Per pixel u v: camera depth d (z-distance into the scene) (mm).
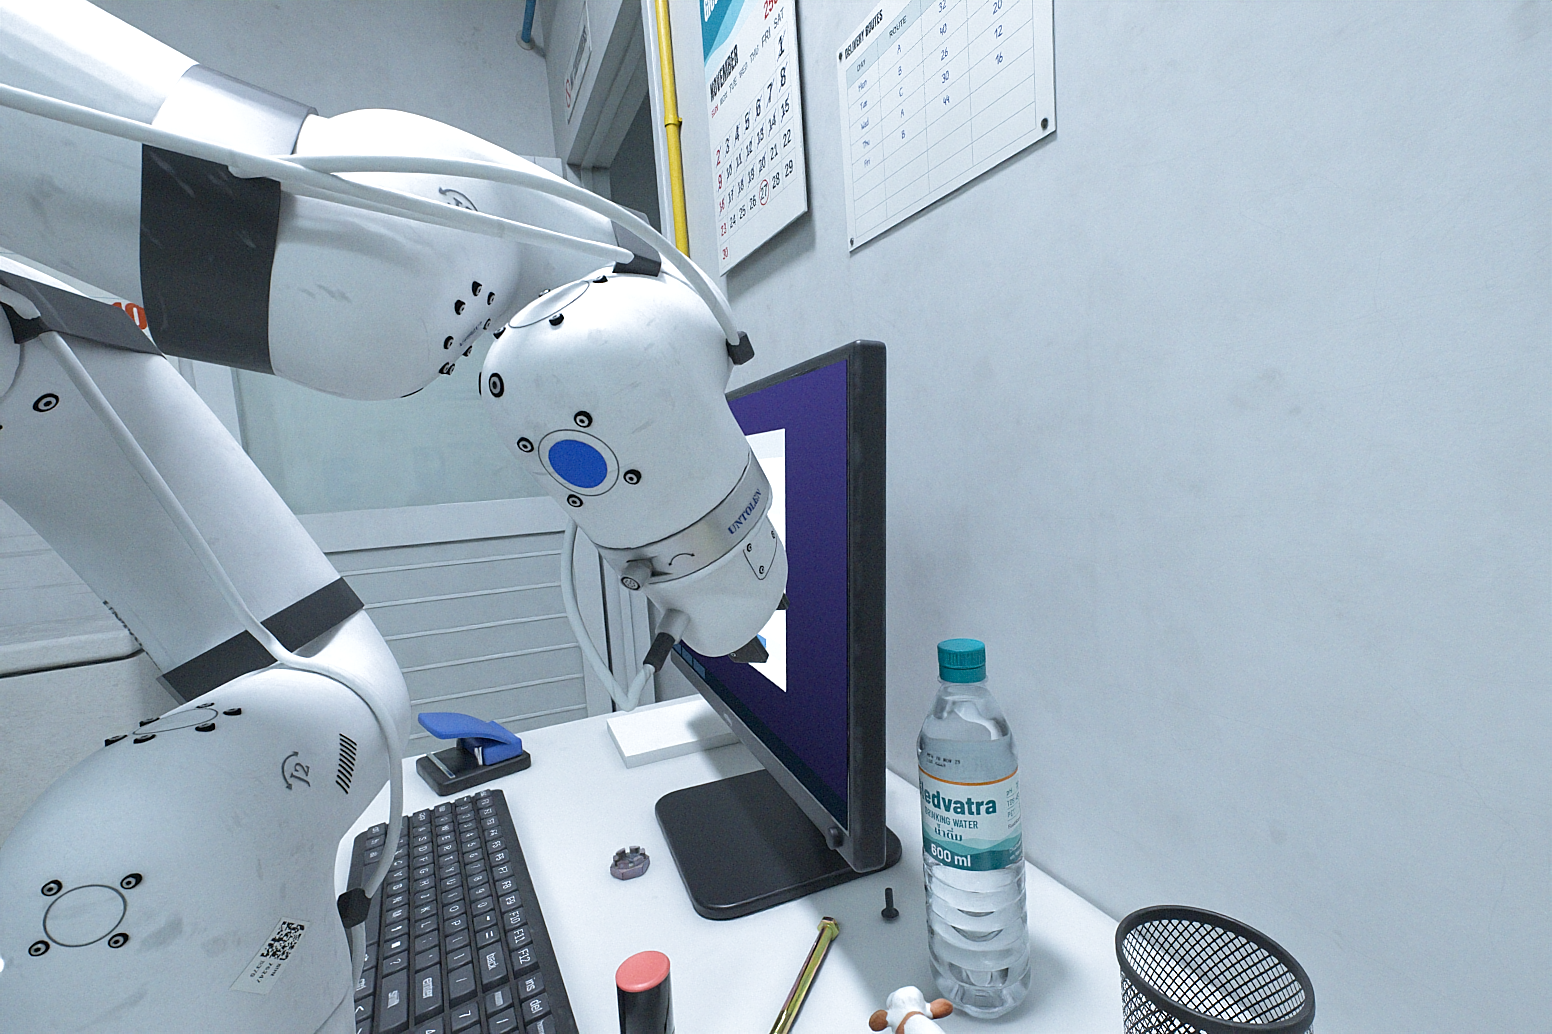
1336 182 370
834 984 489
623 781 828
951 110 618
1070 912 547
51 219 210
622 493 255
